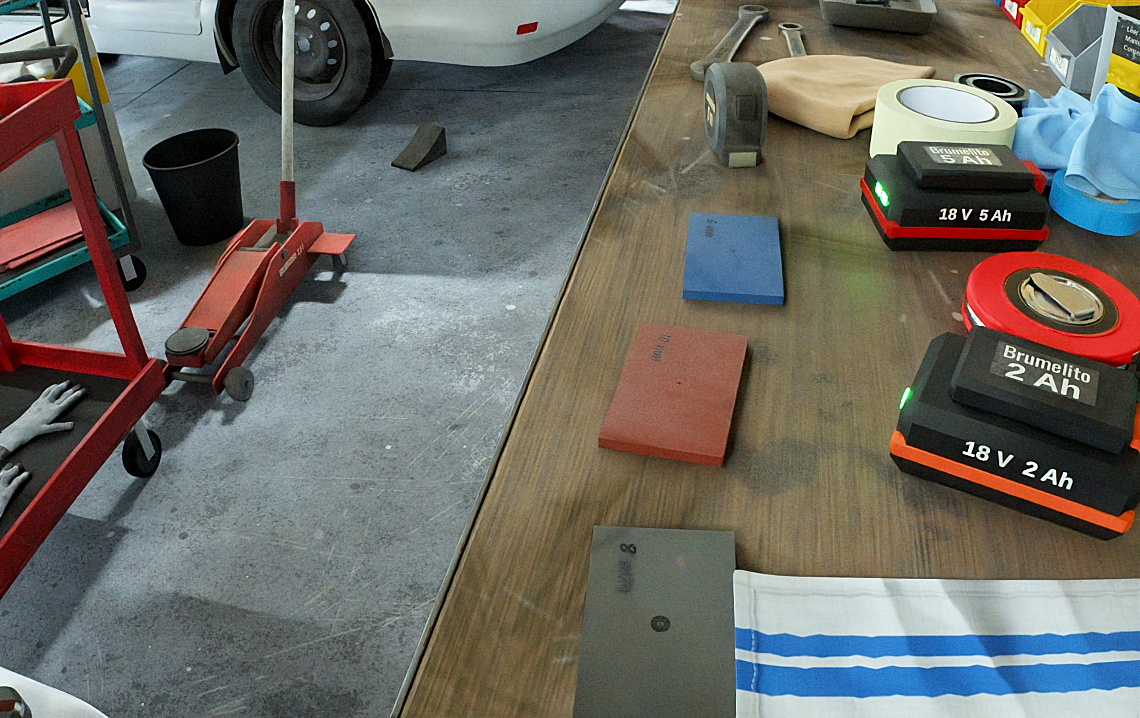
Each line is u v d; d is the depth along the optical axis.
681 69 0.869
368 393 1.920
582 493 0.403
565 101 3.303
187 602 1.459
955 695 0.304
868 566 0.361
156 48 3.272
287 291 2.168
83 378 1.688
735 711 0.303
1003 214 0.542
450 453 1.759
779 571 0.362
